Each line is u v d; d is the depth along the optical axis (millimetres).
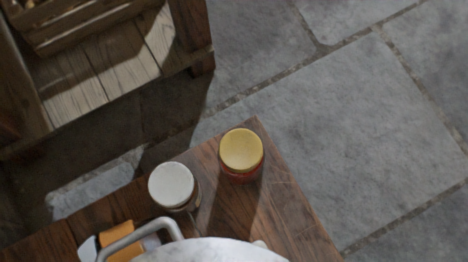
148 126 1413
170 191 805
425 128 1402
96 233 892
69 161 1385
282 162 928
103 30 1326
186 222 896
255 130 947
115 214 902
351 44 1482
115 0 1243
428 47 1476
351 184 1357
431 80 1445
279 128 1407
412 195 1346
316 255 877
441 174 1362
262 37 1492
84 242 887
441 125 1404
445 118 1411
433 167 1368
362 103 1426
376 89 1439
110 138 1403
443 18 1504
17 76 1296
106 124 1416
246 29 1500
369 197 1346
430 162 1373
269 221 896
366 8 1517
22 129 1252
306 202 905
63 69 1300
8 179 1373
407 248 1304
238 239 887
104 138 1403
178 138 1401
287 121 1413
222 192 912
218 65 1466
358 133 1400
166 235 889
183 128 1411
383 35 1491
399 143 1390
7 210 1256
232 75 1456
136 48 1317
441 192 1348
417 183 1355
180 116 1420
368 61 1465
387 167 1370
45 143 1401
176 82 1452
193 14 1156
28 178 1371
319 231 889
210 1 1530
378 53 1472
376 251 1303
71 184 1367
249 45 1484
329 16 1510
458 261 1293
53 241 890
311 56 1473
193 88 1445
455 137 1394
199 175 922
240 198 909
